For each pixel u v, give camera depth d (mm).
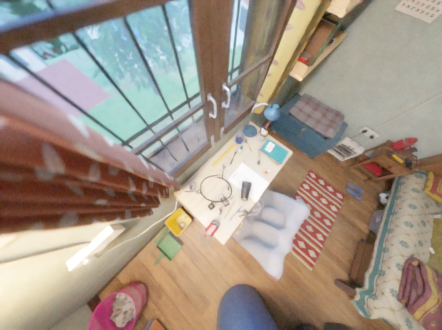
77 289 817
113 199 381
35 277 475
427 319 923
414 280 1048
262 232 998
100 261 810
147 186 506
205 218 928
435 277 1006
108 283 1263
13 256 360
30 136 182
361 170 1900
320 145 1762
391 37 1179
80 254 569
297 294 1389
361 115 1727
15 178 193
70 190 267
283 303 1351
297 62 821
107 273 1056
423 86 1244
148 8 245
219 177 1036
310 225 1668
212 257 1456
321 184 1901
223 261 1450
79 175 234
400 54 1208
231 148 1165
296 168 1976
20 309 524
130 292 1207
